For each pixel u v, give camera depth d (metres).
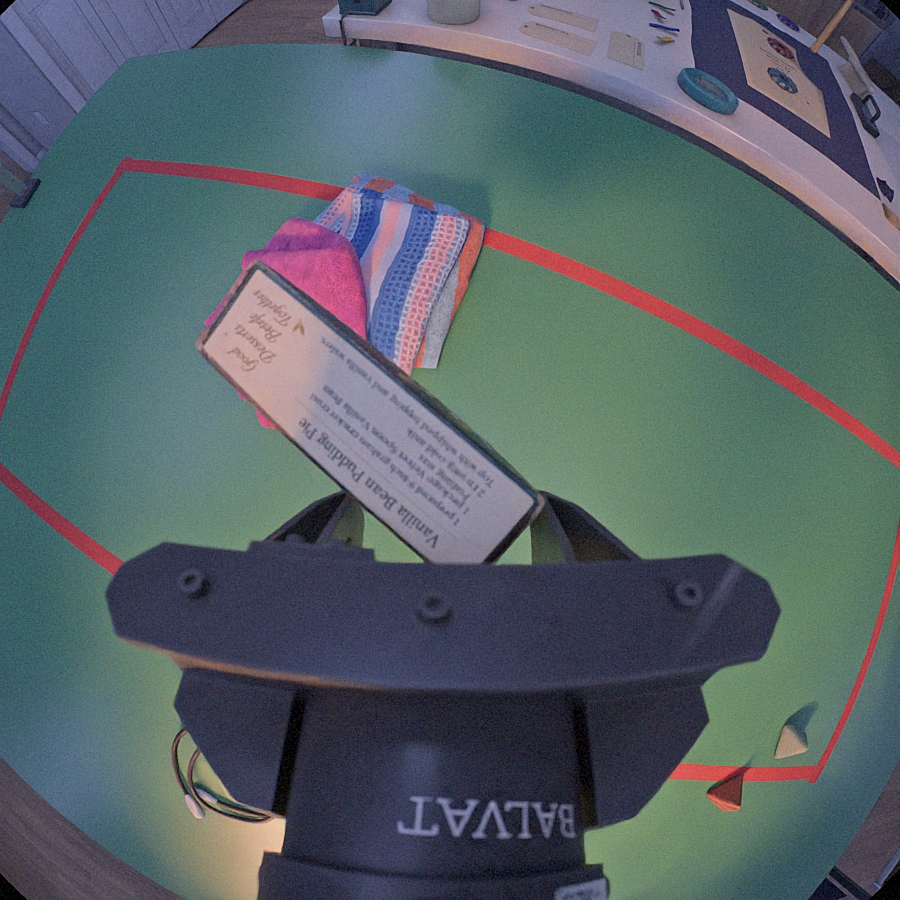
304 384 0.116
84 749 0.345
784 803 0.345
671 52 0.476
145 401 0.404
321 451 0.116
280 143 0.448
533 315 0.419
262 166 0.443
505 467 0.112
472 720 0.060
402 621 0.057
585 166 0.446
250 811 0.345
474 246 0.402
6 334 0.415
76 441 0.397
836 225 0.484
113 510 0.389
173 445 0.399
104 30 0.988
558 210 0.436
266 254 0.364
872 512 0.398
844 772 0.346
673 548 0.392
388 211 0.371
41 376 0.407
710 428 0.408
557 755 0.060
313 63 0.471
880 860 0.969
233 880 0.327
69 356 0.410
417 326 0.370
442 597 0.058
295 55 0.475
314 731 0.064
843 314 0.433
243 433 0.401
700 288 0.428
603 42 0.471
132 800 0.339
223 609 0.057
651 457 0.403
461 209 0.434
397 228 0.371
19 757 0.331
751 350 0.420
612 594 0.060
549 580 0.063
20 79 0.826
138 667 0.367
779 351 0.421
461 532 0.113
